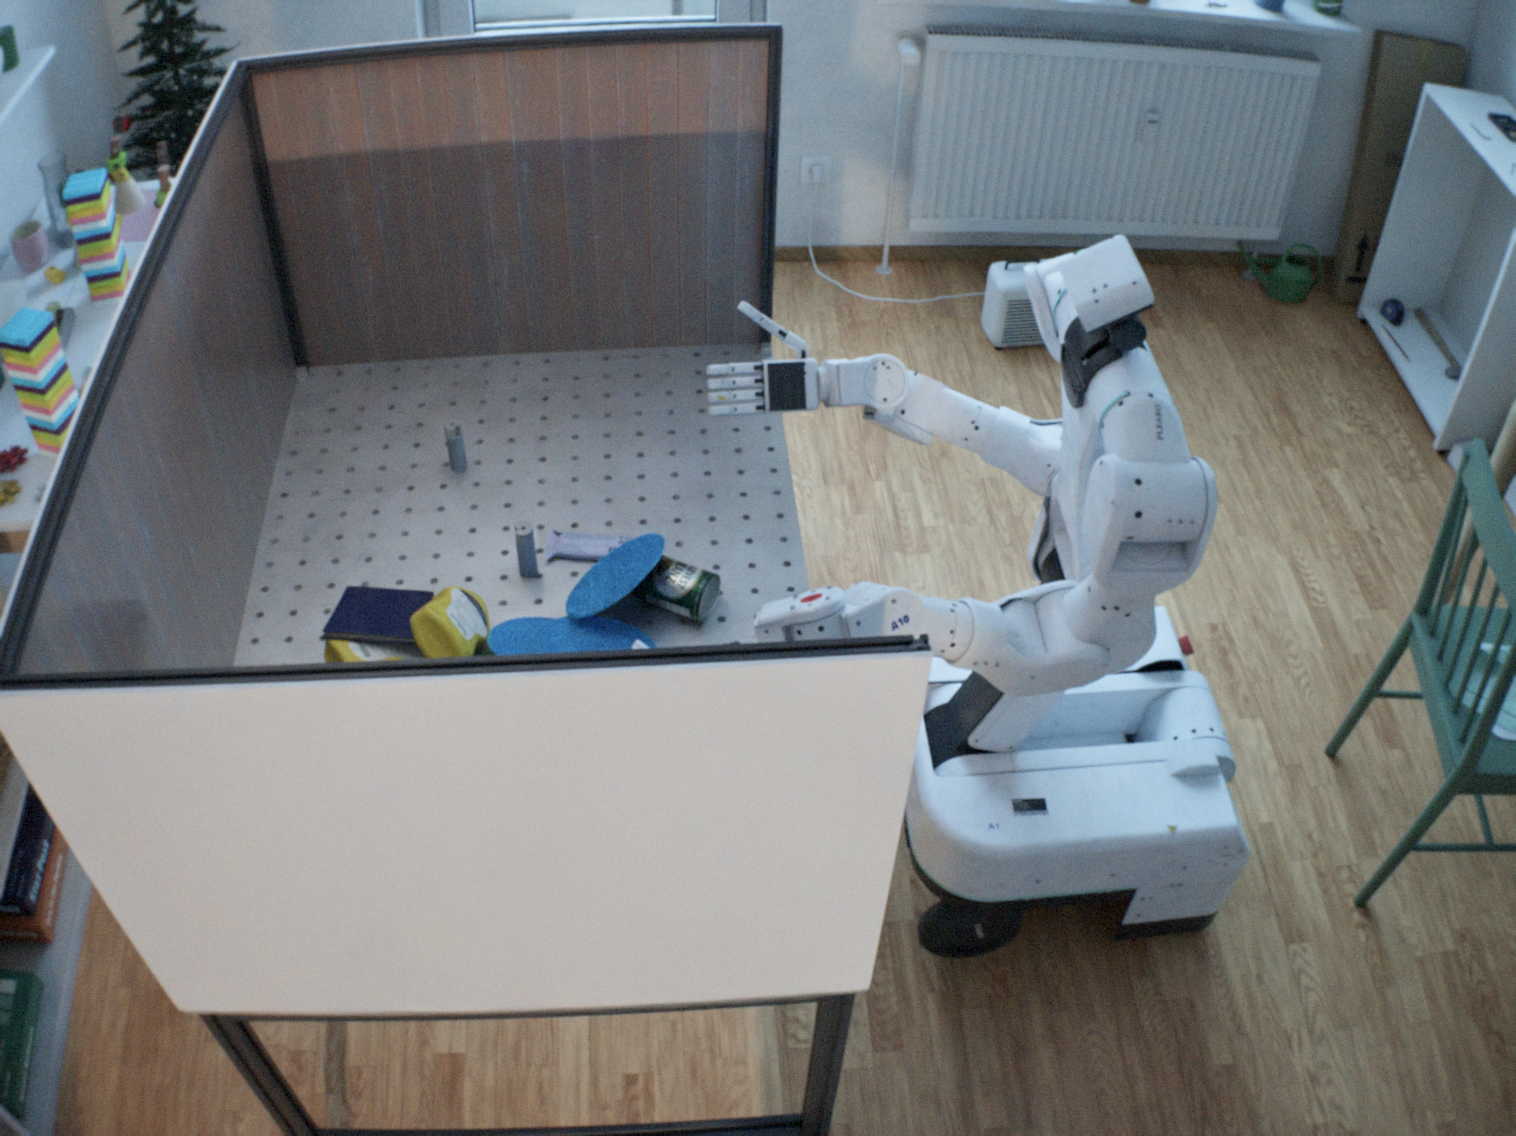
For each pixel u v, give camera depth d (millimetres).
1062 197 3725
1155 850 2216
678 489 2202
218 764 1203
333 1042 2306
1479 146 3053
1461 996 2377
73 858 2430
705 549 2113
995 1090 2284
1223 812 2233
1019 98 3493
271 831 1285
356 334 2364
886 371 2082
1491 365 3238
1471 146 3402
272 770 1215
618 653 1168
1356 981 2414
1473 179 3484
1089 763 2304
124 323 1490
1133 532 1643
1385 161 3633
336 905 1391
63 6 2867
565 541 2095
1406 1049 2307
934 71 3425
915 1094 2279
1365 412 3575
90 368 2402
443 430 2289
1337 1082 2270
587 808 1293
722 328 2434
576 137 2132
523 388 2366
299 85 2004
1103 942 2486
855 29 3434
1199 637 3005
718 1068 2308
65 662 1314
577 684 1161
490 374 2392
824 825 1348
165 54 3016
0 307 2396
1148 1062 2315
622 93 2083
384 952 1469
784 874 1409
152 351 1616
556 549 2087
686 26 2008
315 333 2352
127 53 3263
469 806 1277
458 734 1197
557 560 2090
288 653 1952
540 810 1290
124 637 1494
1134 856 2223
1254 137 3595
